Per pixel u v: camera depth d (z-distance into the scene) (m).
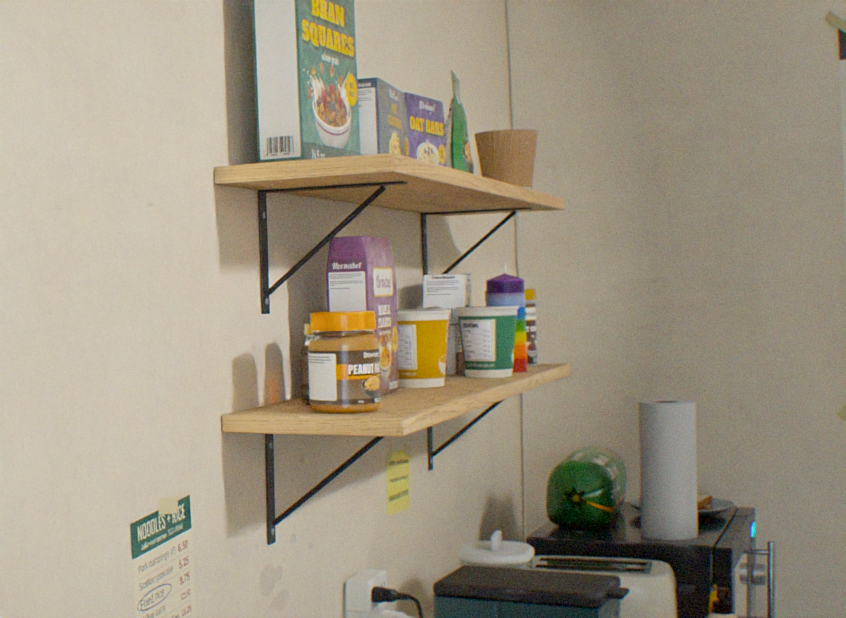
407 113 1.943
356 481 1.962
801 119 2.618
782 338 2.641
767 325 2.655
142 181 1.409
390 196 1.847
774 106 2.644
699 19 2.717
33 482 1.211
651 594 2.060
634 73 2.786
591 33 2.830
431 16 2.393
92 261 1.314
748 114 2.670
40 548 1.218
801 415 2.622
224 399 1.569
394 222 2.155
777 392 2.646
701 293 2.721
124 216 1.373
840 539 2.583
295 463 1.756
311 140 1.565
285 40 1.555
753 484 2.669
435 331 1.854
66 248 1.273
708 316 2.715
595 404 2.833
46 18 1.254
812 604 2.609
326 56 1.609
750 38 2.666
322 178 1.516
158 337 1.429
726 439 2.697
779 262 2.643
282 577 1.708
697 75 2.721
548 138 2.880
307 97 1.559
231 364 1.589
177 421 1.462
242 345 1.618
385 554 2.072
